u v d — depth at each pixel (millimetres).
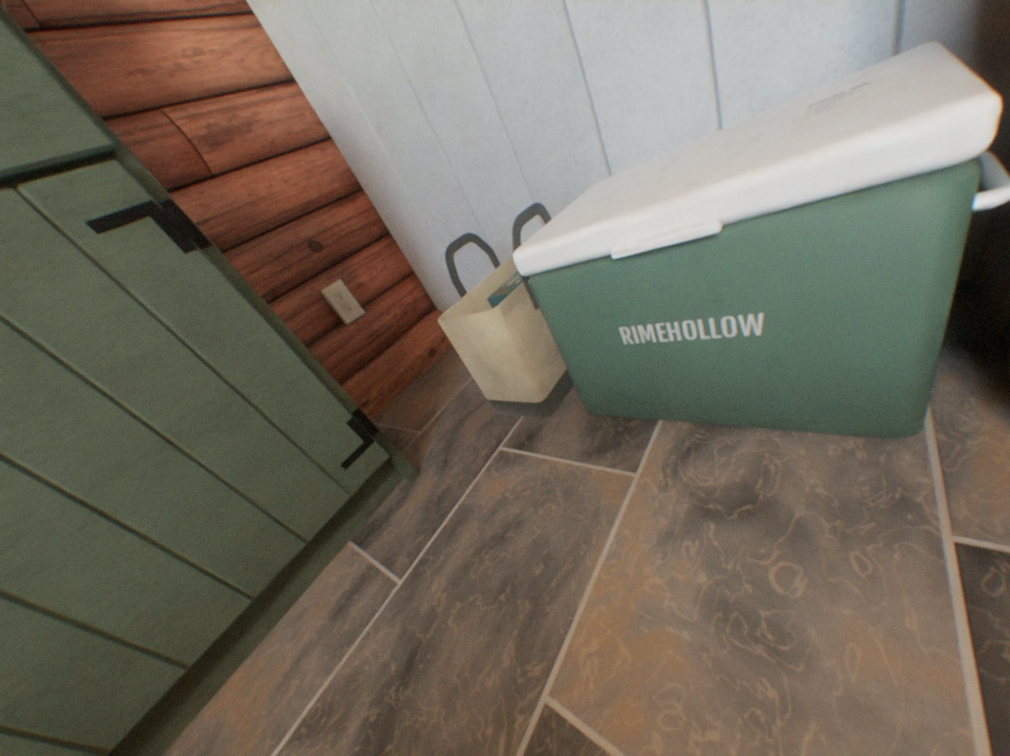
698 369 494
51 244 404
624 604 410
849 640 309
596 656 383
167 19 823
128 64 762
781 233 342
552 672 391
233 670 591
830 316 366
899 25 436
